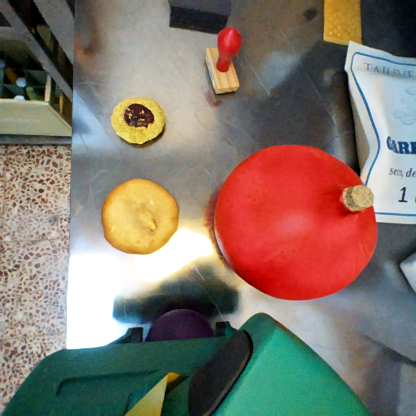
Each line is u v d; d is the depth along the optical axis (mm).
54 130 936
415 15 398
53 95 782
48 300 992
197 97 310
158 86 303
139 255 269
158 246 264
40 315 979
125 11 312
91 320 251
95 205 269
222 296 277
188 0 310
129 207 262
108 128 285
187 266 275
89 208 268
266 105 325
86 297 254
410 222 312
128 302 259
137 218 262
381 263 317
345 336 294
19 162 1055
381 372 294
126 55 303
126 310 258
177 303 268
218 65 296
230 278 281
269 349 80
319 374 83
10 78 865
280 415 74
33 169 1060
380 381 292
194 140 300
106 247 264
